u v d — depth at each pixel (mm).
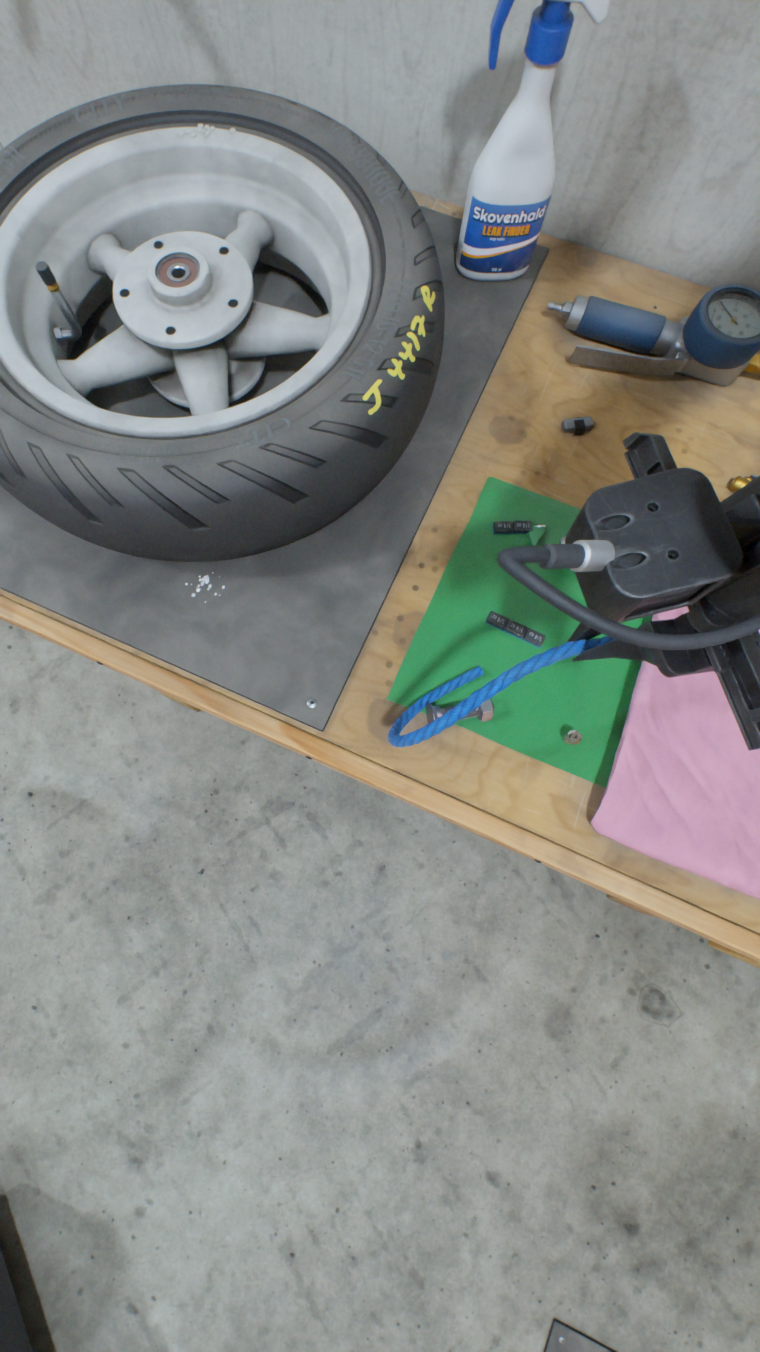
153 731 1357
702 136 471
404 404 419
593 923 1246
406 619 485
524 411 535
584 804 446
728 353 490
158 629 478
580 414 533
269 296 562
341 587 486
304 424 386
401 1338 1071
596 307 522
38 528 502
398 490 508
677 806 432
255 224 492
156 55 591
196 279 430
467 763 455
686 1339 1068
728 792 434
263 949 1238
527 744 457
